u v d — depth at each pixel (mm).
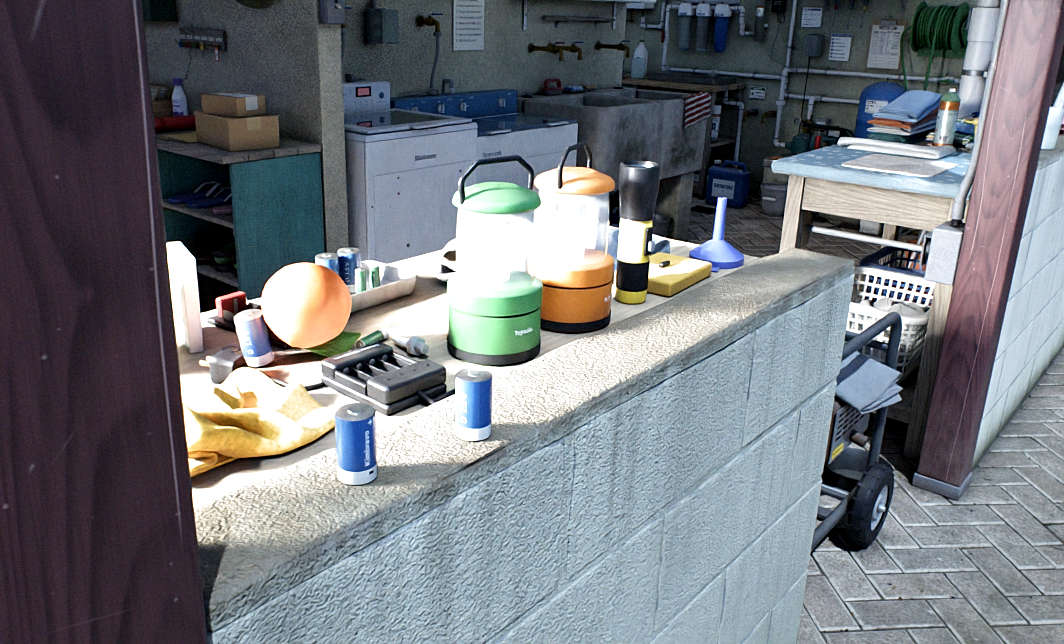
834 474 2527
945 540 2337
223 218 2832
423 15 3949
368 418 704
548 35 4636
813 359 1354
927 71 5377
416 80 4004
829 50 6039
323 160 2940
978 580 2175
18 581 458
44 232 428
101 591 496
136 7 438
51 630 478
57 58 415
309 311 959
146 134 456
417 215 3248
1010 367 2787
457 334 1034
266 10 2955
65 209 433
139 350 481
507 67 4448
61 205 432
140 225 465
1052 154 2529
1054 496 2565
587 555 947
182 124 3105
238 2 2989
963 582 2166
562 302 1123
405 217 3204
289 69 2942
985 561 2251
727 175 6115
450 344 1052
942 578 2180
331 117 2923
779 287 1252
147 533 510
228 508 678
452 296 1027
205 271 2945
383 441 792
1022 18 2161
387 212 3131
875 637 1967
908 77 5717
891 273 3203
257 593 601
